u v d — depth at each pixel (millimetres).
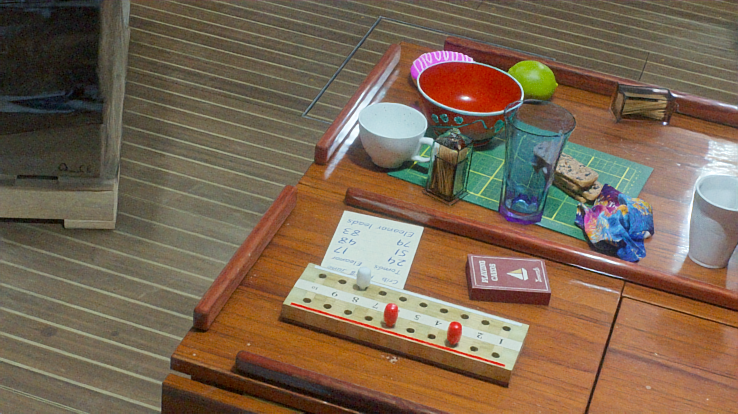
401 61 2108
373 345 1539
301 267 1650
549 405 1491
